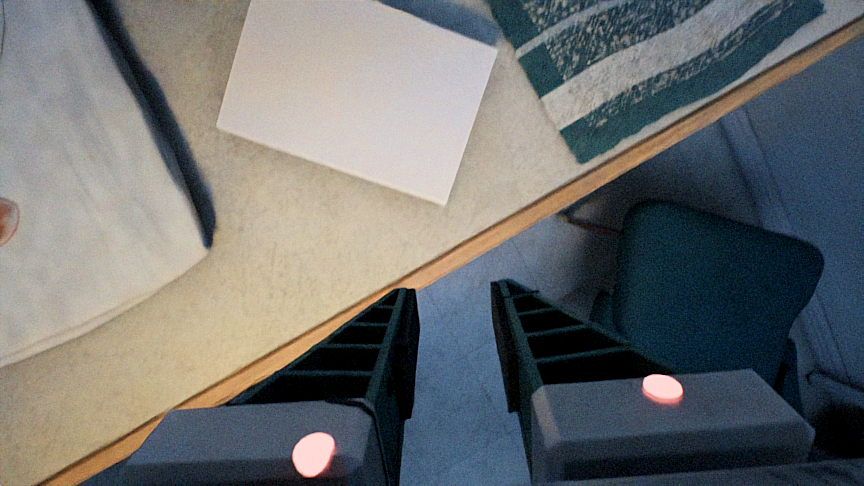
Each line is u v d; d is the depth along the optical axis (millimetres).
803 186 1217
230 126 330
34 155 311
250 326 375
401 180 350
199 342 371
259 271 370
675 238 866
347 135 340
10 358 343
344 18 327
